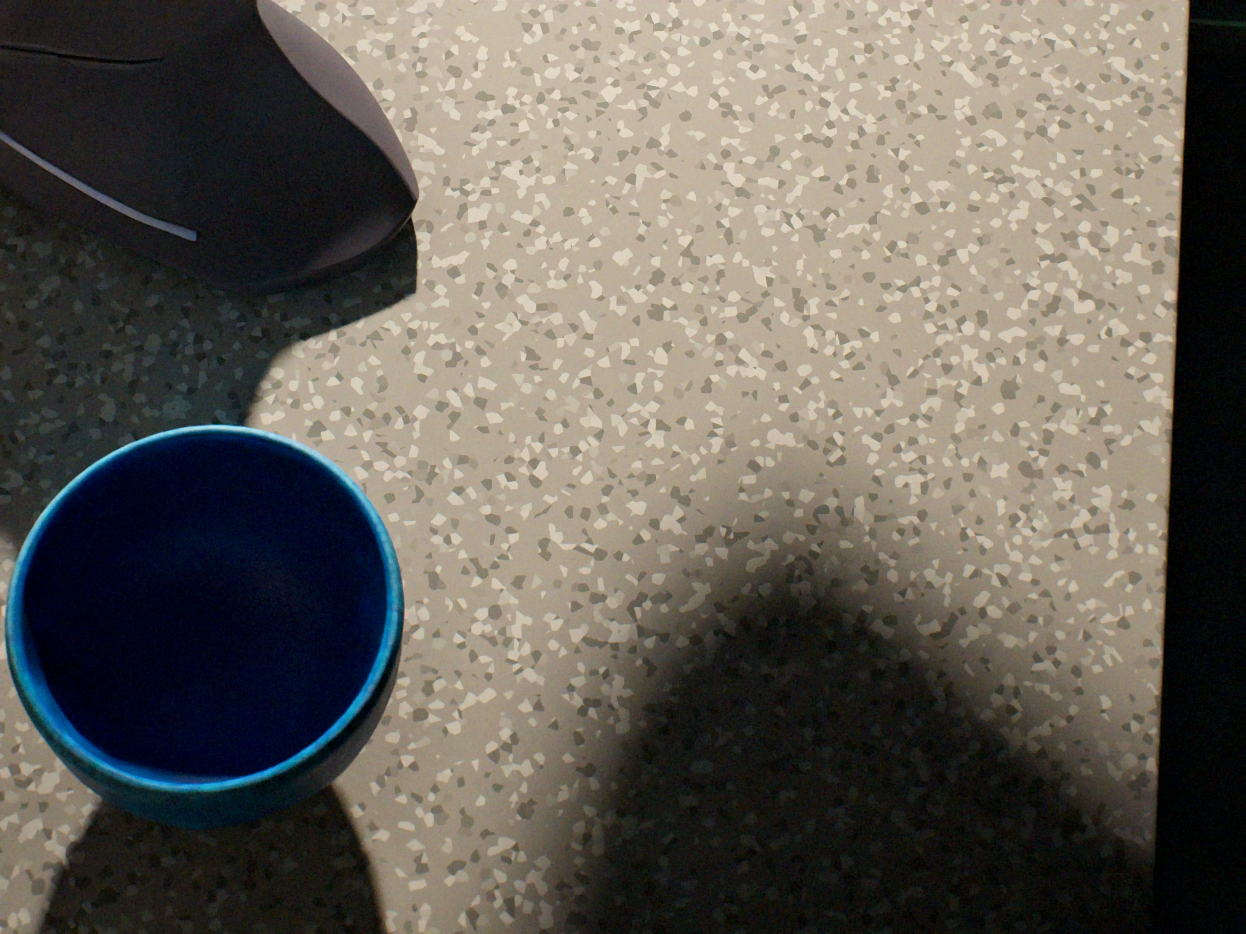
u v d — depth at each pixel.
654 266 0.601
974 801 0.548
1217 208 1.614
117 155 0.588
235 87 0.584
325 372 0.588
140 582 0.542
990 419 0.586
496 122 0.616
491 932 0.535
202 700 0.537
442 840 0.543
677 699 0.557
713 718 0.555
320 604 0.542
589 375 0.589
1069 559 0.572
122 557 0.539
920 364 0.591
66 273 0.597
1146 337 0.595
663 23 0.629
